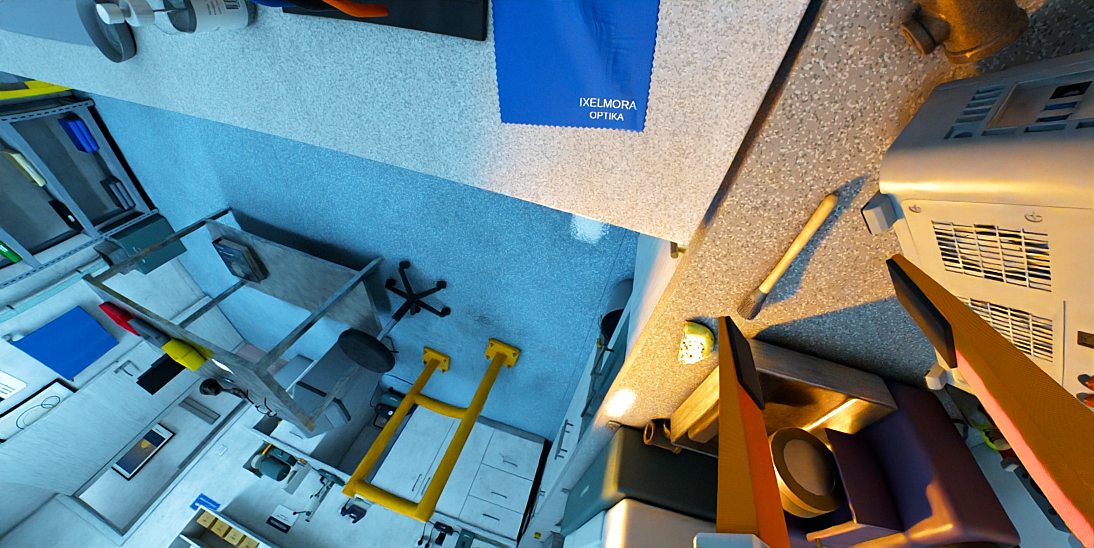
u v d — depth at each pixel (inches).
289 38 12.46
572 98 11.46
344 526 101.64
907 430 13.15
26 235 68.85
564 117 11.95
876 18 7.86
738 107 10.30
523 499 100.00
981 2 5.92
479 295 75.79
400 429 130.82
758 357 14.87
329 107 14.15
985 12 6.00
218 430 152.29
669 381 20.38
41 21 14.77
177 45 13.86
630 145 12.01
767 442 4.05
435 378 110.79
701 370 18.95
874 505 12.38
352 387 86.42
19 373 72.17
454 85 12.21
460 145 13.78
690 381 19.86
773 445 14.99
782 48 8.98
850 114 9.49
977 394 2.84
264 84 14.18
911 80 8.44
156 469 129.84
